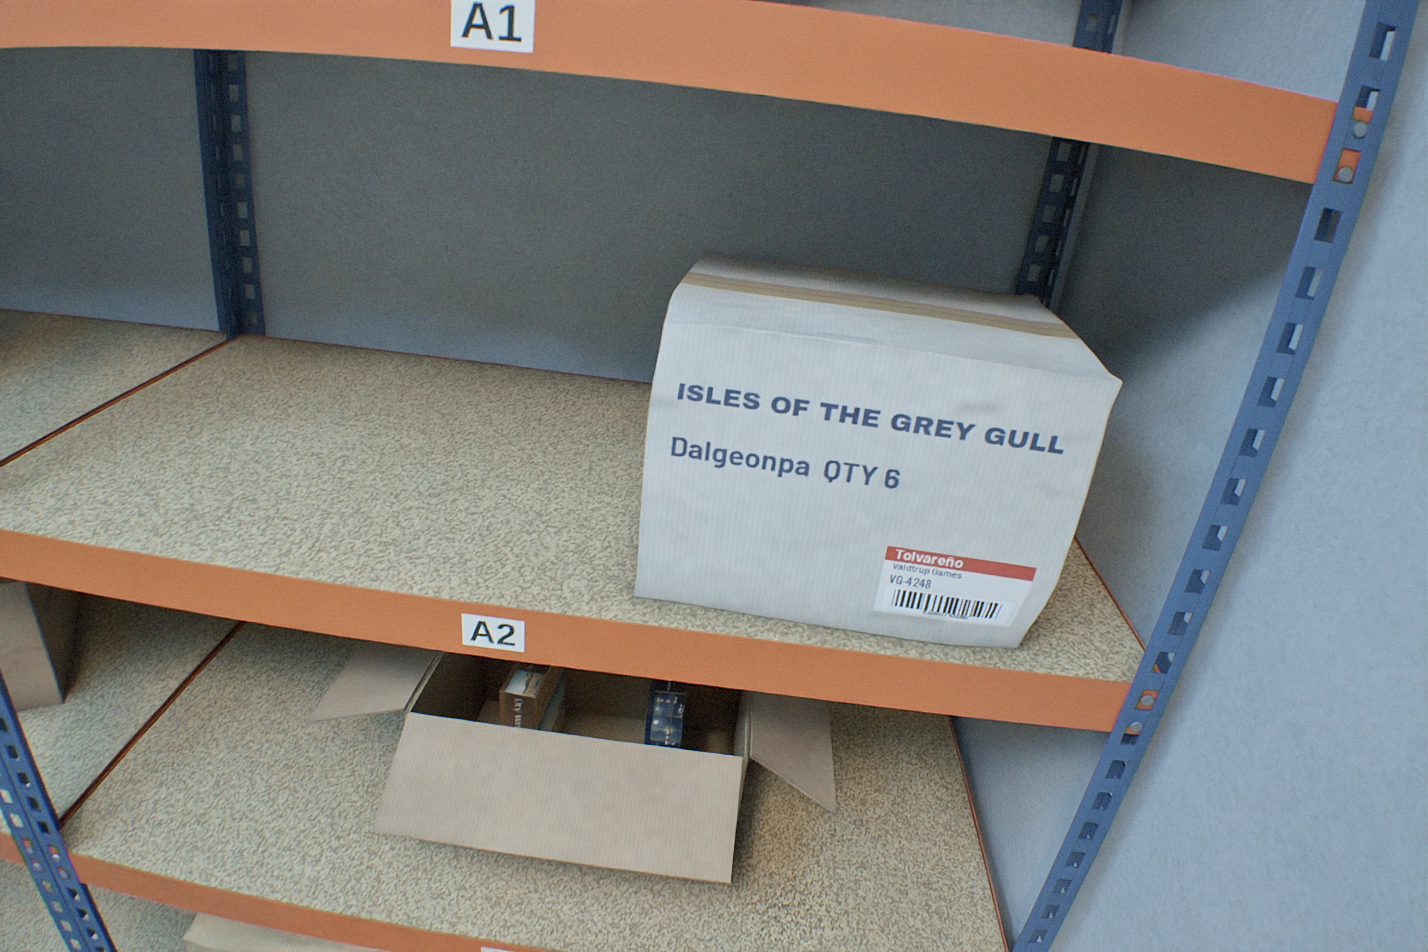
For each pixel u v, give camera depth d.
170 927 1.191
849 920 0.908
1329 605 0.521
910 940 0.892
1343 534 0.516
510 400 1.040
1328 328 0.553
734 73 0.482
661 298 1.121
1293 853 0.514
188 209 1.099
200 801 0.934
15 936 1.109
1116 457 0.873
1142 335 0.845
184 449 0.824
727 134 1.029
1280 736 0.550
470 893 0.883
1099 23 0.935
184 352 1.067
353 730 1.076
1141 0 0.911
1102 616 0.739
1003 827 1.047
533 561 0.716
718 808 0.814
